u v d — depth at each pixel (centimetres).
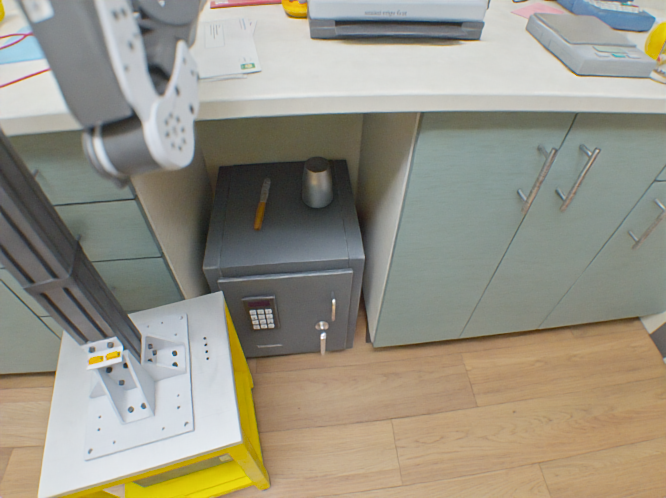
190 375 68.8
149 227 69.5
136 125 29.6
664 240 90.3
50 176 57.8
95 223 66.3
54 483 56.6
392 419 111.0
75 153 55.5
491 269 90.8
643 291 109.6
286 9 69.4
